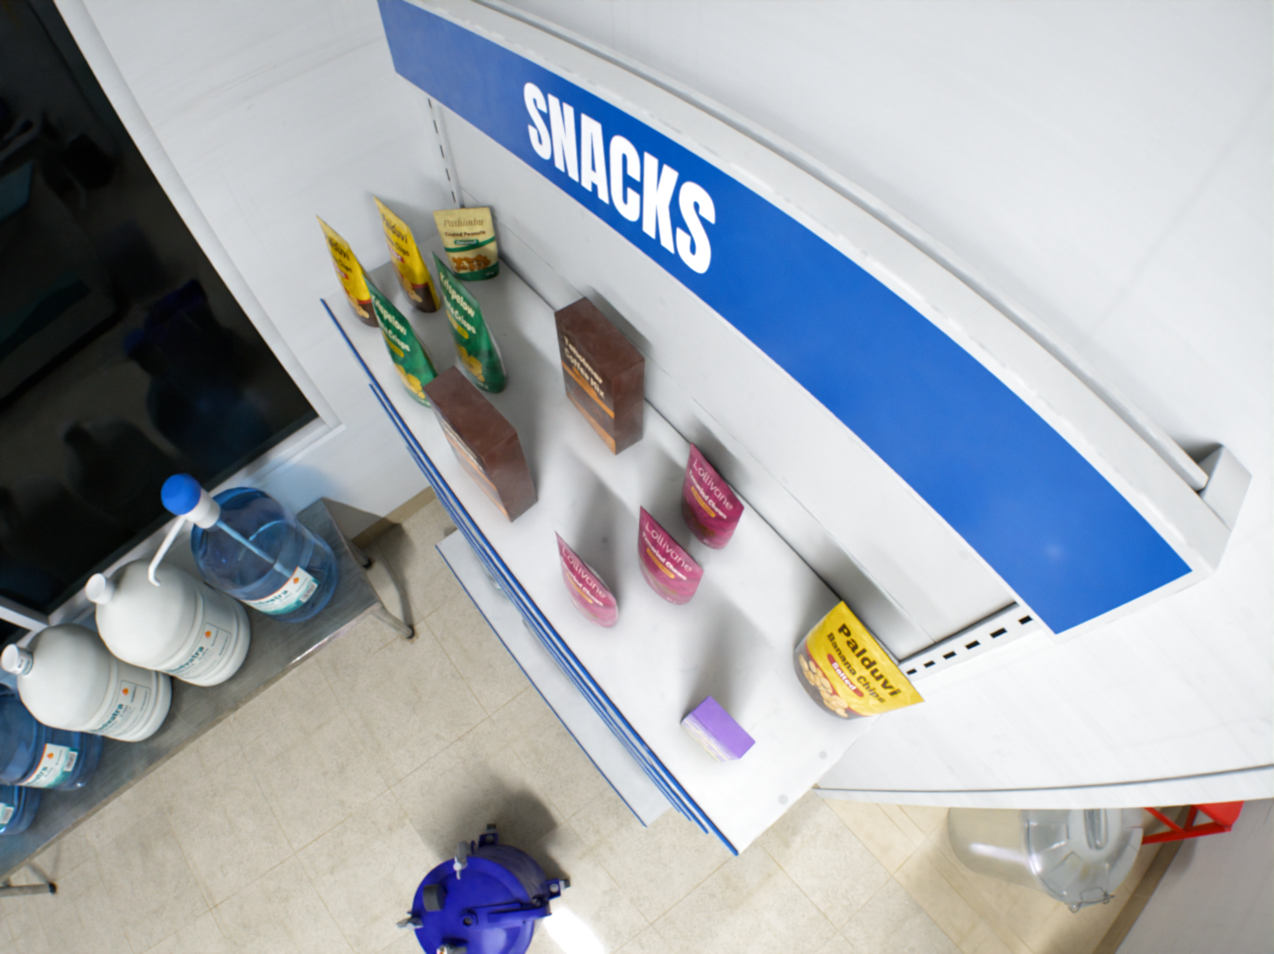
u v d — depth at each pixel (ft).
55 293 2.750
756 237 1.372
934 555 1.750
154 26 2.091
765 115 1.503
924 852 5.092
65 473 3.550
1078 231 0.997
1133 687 1.458
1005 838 4.126
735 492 2.663
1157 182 0.802
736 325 1.663
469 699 5.960
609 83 1.482
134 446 3.899
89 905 4.535
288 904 4.841
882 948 4.654
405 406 2.904
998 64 0.922
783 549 2.531
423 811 5.394
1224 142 0.657
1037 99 0.904
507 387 2.948
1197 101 0.658
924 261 1.132
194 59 2.359
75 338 3.031
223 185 2.992
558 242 2.669
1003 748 2.264
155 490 4.312
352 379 4.885
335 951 4.646
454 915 3.889
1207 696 1.212
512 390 2.939
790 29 1.251
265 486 4.998
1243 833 3.808
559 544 2.155
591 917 4.923
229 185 3.019
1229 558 1.018
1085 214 0.963
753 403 2.148
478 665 6.135
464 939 3.802
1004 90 0.947
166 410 3.927
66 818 3.912
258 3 2.368
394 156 3.664
